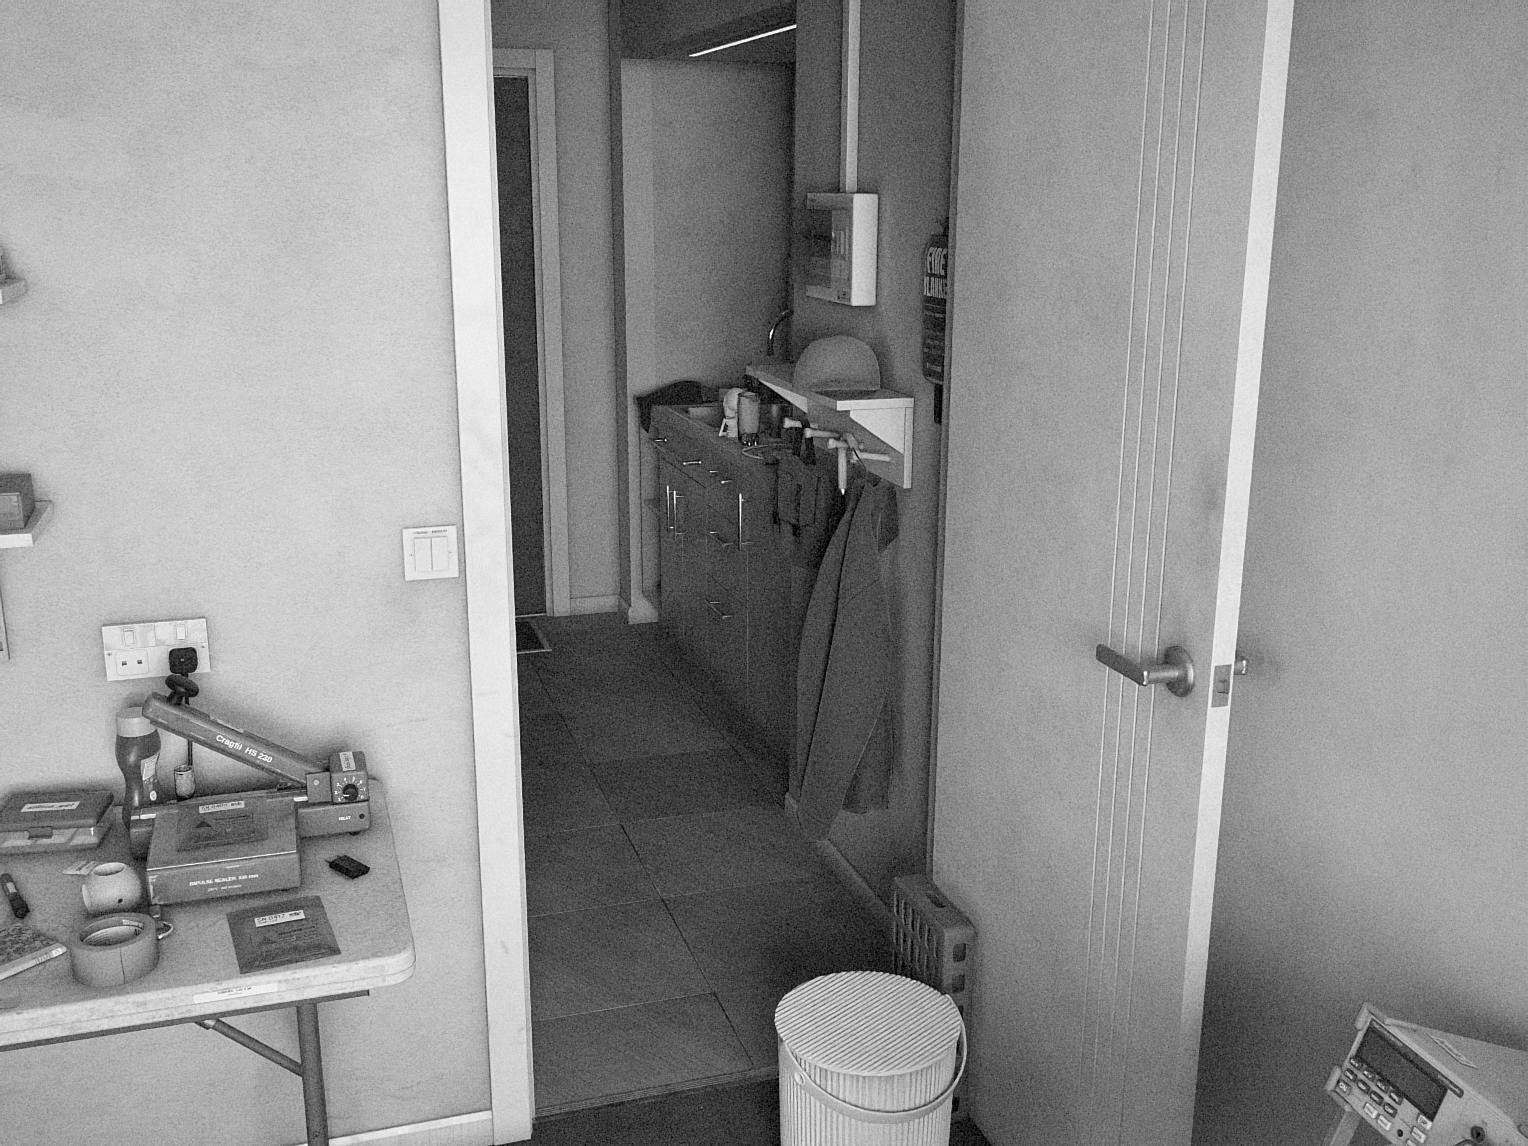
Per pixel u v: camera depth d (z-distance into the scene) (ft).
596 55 17.890
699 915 11.541
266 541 7.566
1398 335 5.665
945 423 8.944
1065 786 7.567
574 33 17.749
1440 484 5.516
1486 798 5.417
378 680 7.923
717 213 18.156
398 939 6.233
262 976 5.947
